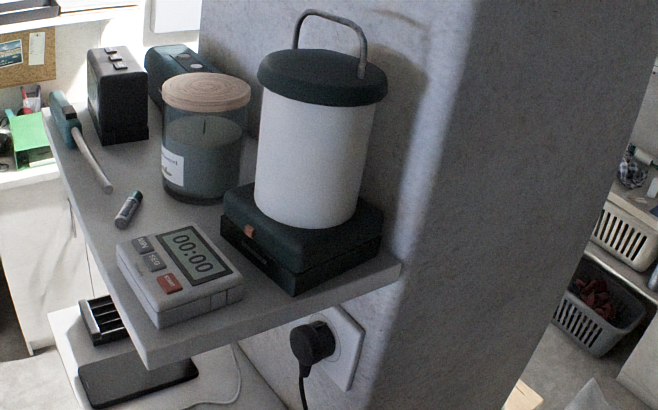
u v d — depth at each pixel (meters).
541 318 0.708
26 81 1.893
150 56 0.564
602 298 2.484
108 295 0.706
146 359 0.286
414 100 0.355
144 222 0.389
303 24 0.438
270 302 0.338
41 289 1.798
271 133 0.324
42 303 1.827
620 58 0.471
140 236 0.374
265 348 0.636
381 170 0.397
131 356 0.635
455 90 0.335
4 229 1.590
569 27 0.383
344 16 0.394
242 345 0.696
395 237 0.400
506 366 0.723
